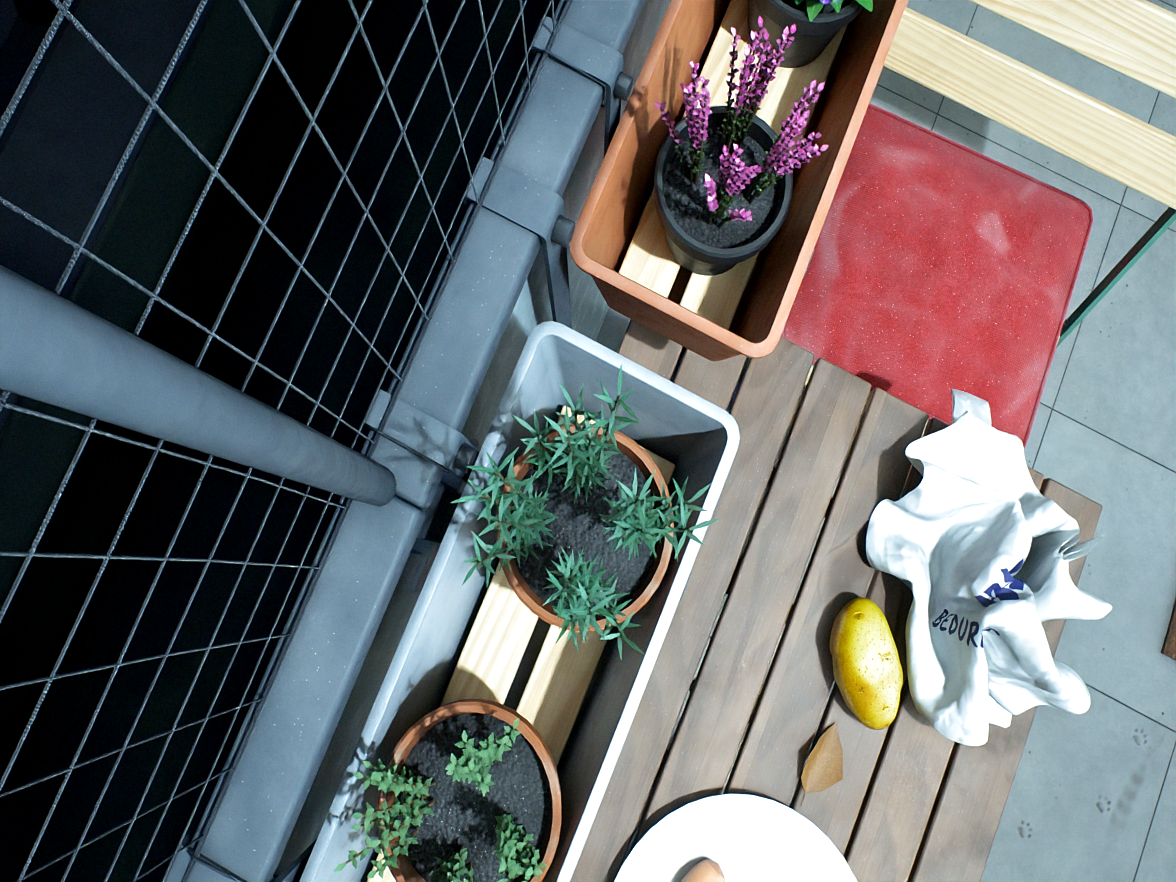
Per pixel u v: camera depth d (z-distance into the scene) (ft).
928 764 2.715
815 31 2.225
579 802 1.945
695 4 2.256
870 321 3.712
